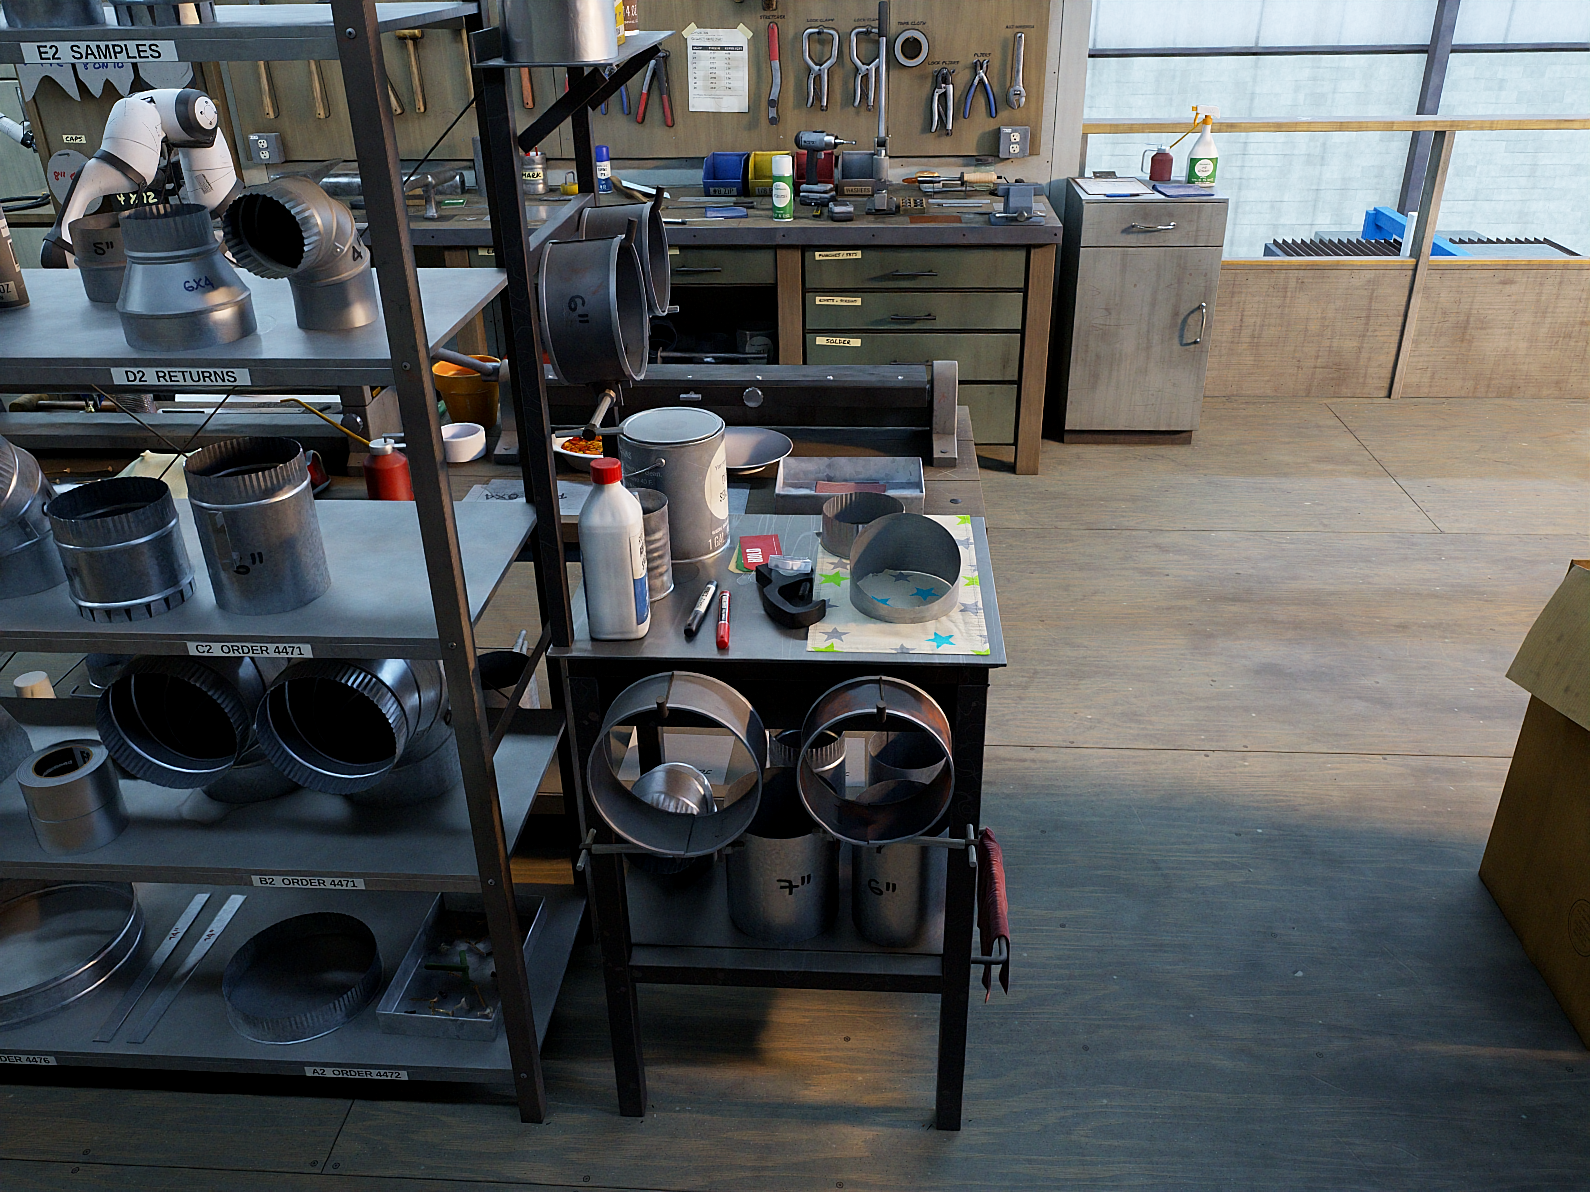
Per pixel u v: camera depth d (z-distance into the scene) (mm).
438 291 1753
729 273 4202
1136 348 4490
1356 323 4974
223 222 1449
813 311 4242
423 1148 2034
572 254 1502
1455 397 5095
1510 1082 2111
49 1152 2040
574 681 1692
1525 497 4215
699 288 4965
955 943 1860
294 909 2363
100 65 4594
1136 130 4685
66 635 1692
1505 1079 2117
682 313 5016
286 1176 1992
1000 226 4018
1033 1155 2003
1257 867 2599
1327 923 2451
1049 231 4015
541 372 1505
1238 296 4955
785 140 4655
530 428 1527
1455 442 4663
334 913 2274
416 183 4093
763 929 1945
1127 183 4498
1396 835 2682
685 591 1802
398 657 1673
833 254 4150
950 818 1774
